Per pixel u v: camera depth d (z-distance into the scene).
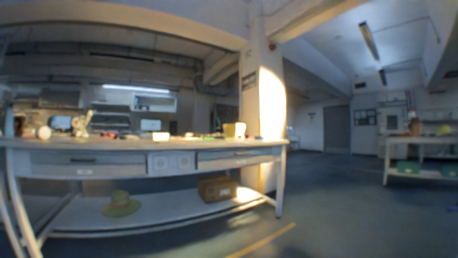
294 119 7.336
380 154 3.400
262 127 1.839
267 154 1.268
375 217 1.054
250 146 1.180
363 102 4.598
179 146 0.848
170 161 0.847
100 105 3.017
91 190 1.629
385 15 1.591
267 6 1.877
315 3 1.226
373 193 1.587
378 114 3.445
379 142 3.452
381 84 3.957
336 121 5.593
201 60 4.184
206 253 0.899
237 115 5.021
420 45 1.845
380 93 4.016
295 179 2.667
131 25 1.485
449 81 1.820
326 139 5.976
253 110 1.973
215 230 1.199
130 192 1.835
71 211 0.802
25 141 0.374
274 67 2.021
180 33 1.809
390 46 2.370
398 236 0.680
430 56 1.614
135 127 3.557
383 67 3.438
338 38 2.631
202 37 1.941
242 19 1.993
